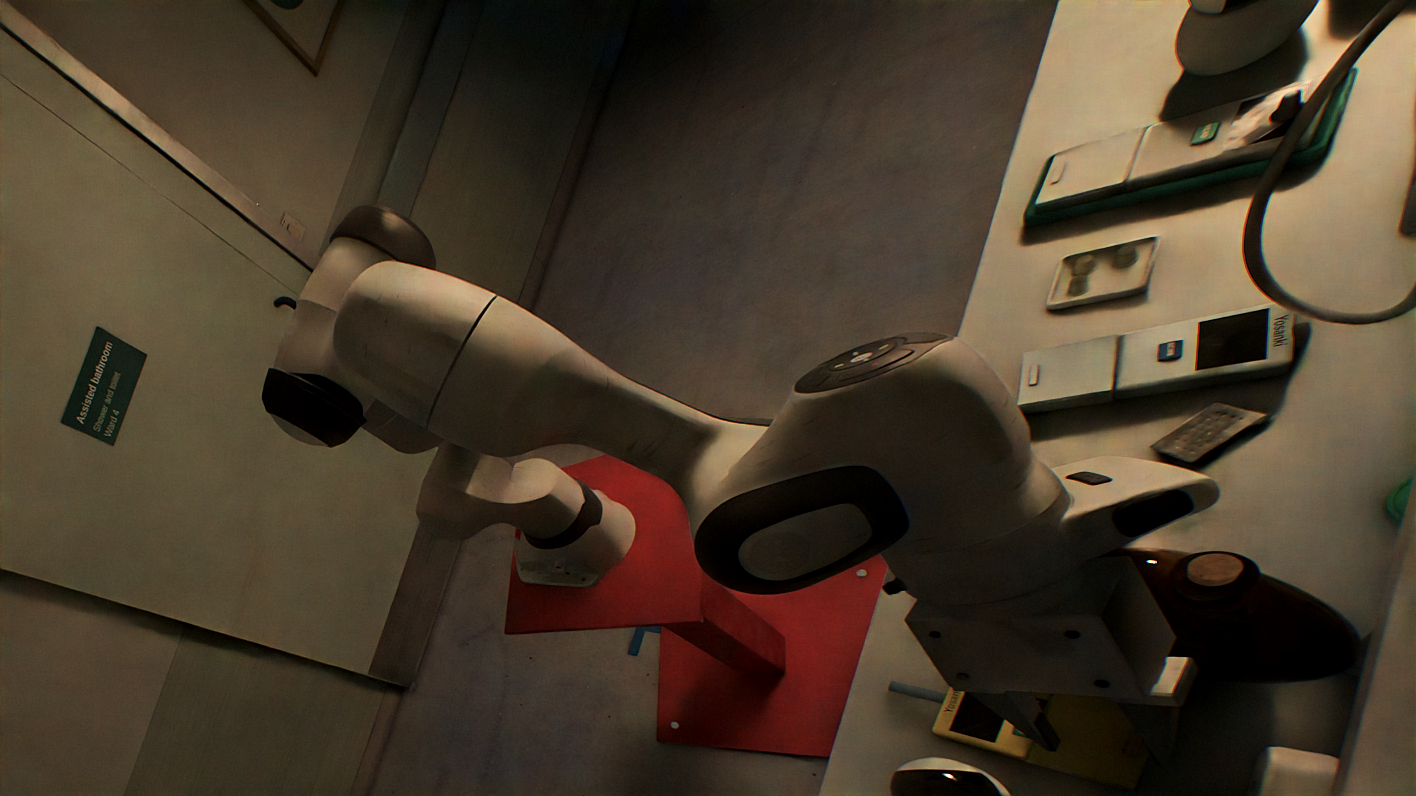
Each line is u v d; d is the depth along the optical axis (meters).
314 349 0.489
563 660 1.939
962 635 0.392
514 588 1.087
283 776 2.234
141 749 1.898
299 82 1.847
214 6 1.673
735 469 0.400
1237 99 0.558
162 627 1.874
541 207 2.535
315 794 2.337
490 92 2.281
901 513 0.345
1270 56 0.549
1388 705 0.210
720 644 1.286
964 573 0.351
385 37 1.991
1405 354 0.450
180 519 1.790
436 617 2.489
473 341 0.390
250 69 1.757
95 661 1.772
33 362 1.507
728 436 0.458
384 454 2.190
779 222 1.802
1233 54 0.546
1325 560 0.450
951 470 0.325
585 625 0.946
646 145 2.349
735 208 1.939
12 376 1.486
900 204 1.549
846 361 0.353
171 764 1.966
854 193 1.651
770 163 1.887
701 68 2.241
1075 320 0.600
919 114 1.578
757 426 0.458
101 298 1.573
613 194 2.414
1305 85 0.509
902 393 0.319
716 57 2.199
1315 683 0.439
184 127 1.679
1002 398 0.315
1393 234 0.470
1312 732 0.434
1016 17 1.468
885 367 0.322
